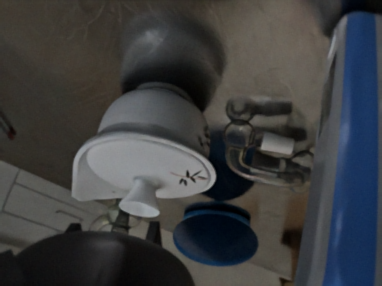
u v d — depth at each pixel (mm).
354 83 114
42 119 282
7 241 1264
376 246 80
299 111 225
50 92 245
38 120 284
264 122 242
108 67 212
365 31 130
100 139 178
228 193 370
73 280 81
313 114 226
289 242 515
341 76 120
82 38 192
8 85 244
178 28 177
